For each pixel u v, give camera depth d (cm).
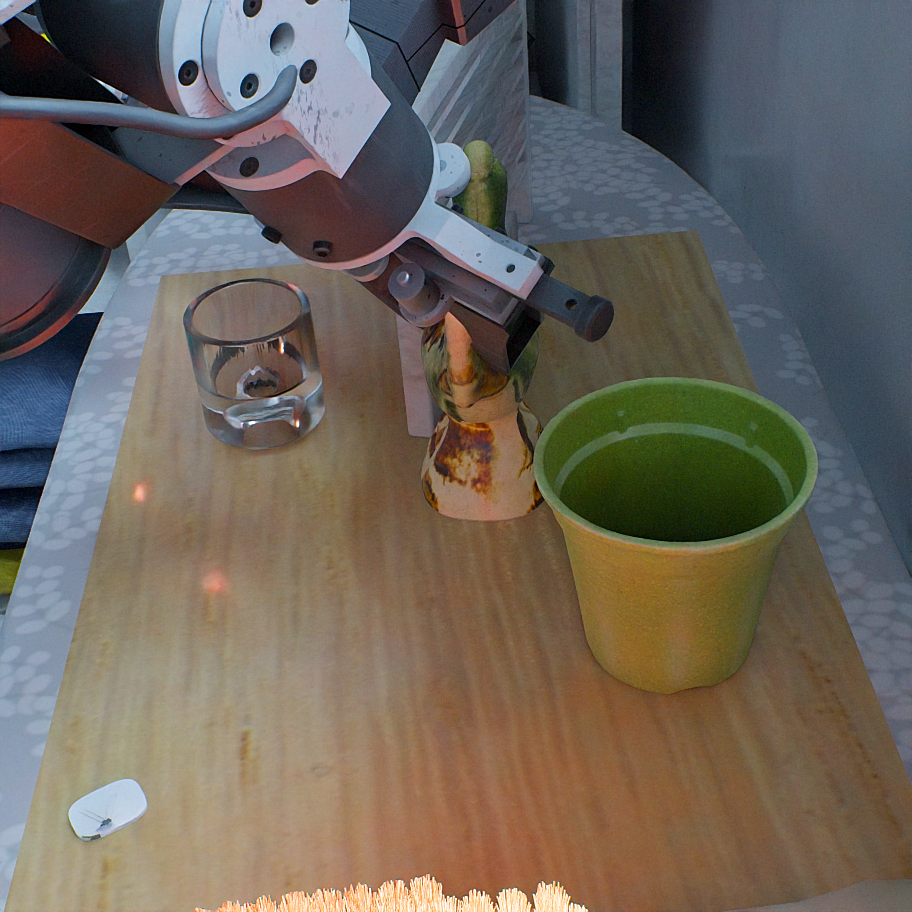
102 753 49.2
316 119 34.6
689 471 51.3
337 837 45.6
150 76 31.9
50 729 50.2
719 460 50.5
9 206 33.3
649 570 44.3
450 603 54.0
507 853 44.6
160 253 78.3
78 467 62.8
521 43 70.9
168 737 49.5
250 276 75.4
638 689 49.8
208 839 45.9
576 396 64.4
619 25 96.6
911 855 43.6
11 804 47.7
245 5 31.2
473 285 41.1
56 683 52.1
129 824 46.6
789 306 82.2
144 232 105.4
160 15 30.8
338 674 51.4
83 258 35.9
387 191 39.1
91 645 53.5
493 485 57.3
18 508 125.7
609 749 47.7
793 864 43.6
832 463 59.3
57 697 51.5
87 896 44.5
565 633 52.3
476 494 57.4
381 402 65.1
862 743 47.2
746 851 44.1
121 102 37.7
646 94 131.1
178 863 45.2
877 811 45.0
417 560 56.1
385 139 38.1
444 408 54.0
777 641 51.2
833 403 74.3
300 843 45.5
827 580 53.6
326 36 33.5
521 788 46.6
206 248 78.5
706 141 103.6
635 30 134.8
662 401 50.2
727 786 46.1
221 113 32.8
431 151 40.9
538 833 45.2
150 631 53.9
